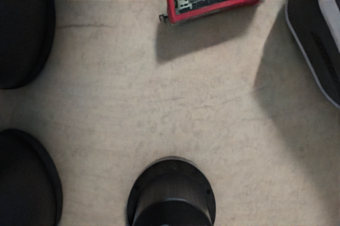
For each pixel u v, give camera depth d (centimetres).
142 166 17.1
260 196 18.1
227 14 15.8
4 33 9.6
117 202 17.5
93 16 15.3
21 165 12.9
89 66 15.8
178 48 16.0
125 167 17.1
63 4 15.0
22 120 16.0
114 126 16.5
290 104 17.1
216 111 16.8
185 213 13.0
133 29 15.6
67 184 17.0
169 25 15.7
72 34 15.4
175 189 13.8
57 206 15.7
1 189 10.3
